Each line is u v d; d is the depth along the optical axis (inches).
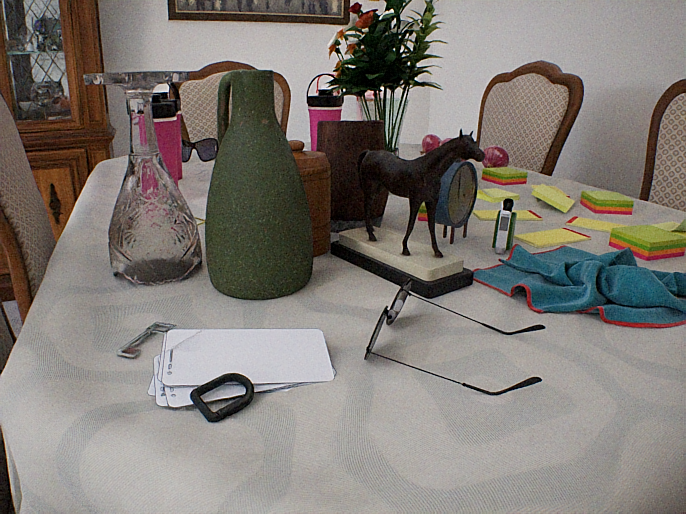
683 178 45.92
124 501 12.26
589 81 85.29
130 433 13.35
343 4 116.45
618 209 37.64
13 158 45.26
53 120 90.50
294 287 23.04
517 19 99.32
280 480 12.13
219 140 24.51
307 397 15.72
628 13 75.86
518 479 11.84
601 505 11.25
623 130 80.36
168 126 39.08
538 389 16.09
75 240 29.39
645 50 74.24
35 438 13.64
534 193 38.81
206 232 22.60
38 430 13.73
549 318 20.97
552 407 15.15
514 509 10.99
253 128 21.08
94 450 12.93
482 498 11.25
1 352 28.32
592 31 82.95
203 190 44.52
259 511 11.16
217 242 21.95
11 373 16.06
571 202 39.37
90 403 14.75
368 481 12.35
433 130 134.29
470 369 17.28
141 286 23.94
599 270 22.25
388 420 14.66
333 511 11.22
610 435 13.24
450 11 119.84
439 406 15.29
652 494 11.67
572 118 61.01
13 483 17.66
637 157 78.61
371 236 26.58
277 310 21.63
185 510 11.56
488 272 25.55
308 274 23.69
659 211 38.54
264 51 114.33
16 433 14.11
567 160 92.69
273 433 14.04
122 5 100.41
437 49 127.32
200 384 15.56
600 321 20.68
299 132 123.74
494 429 14.20
